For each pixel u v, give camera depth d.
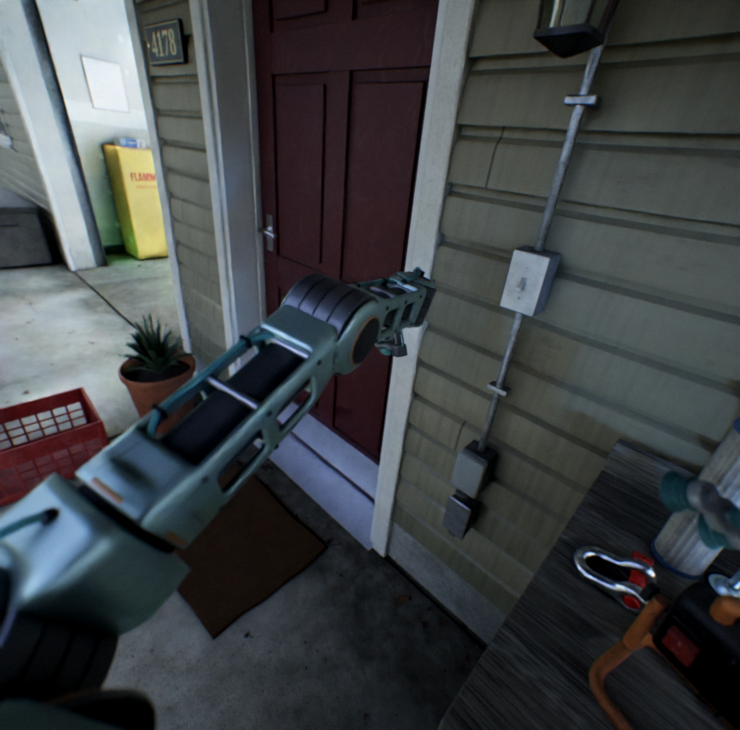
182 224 1.887
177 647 1.178
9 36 3.104
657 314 0.673
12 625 0.214
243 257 1.685
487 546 1.120
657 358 0.706
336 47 1.150
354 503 1.707
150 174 4.121
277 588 1.345
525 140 0.746
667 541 0.576
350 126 1.217
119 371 1.849
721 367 0.634
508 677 0.439
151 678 1.110
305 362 0.360
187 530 0.285
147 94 1.684
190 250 1.907
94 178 4.166
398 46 1.016
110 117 4.070
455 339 0.992
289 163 1.448
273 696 1.096
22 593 0.218
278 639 1.219
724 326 0.621
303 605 1.314
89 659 0.249
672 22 0.563
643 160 0.627
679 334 0.659
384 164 1.159
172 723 1.033
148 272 4.101
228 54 1.348
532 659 0.457
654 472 0.690
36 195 4.033
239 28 1.342
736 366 0.621
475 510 1.062
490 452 0.981
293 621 1.267
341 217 1.343
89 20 3.717
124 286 3.695
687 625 0.368
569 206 0.731
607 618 0.507
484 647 1.258
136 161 3.992
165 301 3.469
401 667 1.183
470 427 1.042
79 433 1.626
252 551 1.461
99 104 3.963
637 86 0.605
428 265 0.950
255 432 0.324
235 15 1.320
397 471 1.275
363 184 1.236
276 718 1.057
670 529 0.573
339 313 0.396
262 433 0.347
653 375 0.705
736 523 0.293
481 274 0.877
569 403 0.827
